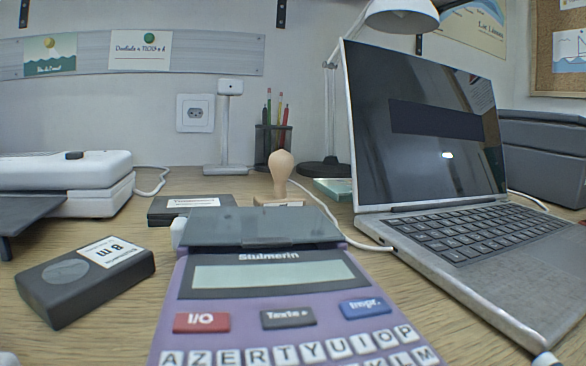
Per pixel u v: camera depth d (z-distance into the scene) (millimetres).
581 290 138
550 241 226
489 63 802
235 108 620
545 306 129
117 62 515
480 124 386
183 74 570
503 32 794
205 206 301
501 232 250
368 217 295
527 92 812
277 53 615
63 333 115
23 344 98
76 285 131
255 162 596
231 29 574
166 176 499
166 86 565
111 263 160
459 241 231
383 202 311
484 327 139
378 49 332
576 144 372
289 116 659
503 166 399
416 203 327
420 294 180
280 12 587
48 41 444
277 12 585
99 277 143
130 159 340
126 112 553
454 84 375
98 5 475
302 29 616
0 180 221
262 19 586
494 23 773
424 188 333
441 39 727
